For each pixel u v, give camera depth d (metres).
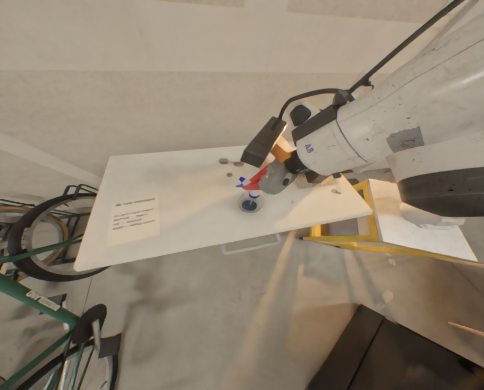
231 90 0.512
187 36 0.361
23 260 0.533
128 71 0.406
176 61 0.405
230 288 1.013
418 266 1.184
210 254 1.128
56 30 0.314
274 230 0.455
